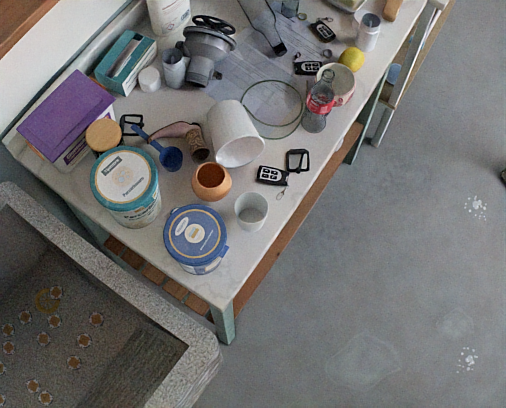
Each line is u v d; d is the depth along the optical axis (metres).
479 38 2.326
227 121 1.040
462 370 1.666
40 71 1.074
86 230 1.641
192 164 1.094
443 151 2.065
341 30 1.241
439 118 2.134
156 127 1.135
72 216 1.516
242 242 1.018
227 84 1.178
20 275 1.308
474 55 2.280
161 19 1.185
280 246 1.607
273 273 1.869
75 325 1.274
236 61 1.205
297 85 1.172
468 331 1.731
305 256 1.894
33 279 1.329
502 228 1.904
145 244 1.020
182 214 0.922
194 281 0.985
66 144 1.016
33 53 1.025
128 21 1.221
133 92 1.176
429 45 1.936
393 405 1.629
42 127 1.032
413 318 1.770
